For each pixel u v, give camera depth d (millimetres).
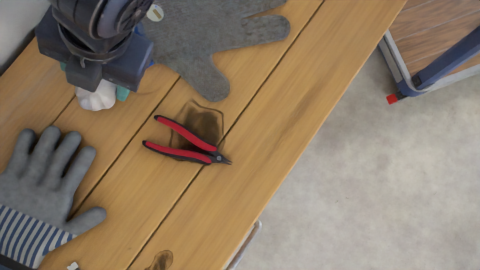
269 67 600
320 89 596
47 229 534
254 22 602
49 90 586
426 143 1509
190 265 550
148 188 566
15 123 577
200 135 580
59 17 395
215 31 598
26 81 588
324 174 1480
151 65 596
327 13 617
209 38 594
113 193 564
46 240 529
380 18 617
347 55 606
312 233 1444
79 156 552
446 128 1521
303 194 1466
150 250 552
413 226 1456
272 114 588
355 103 1529
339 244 1440
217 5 615
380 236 1448
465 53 1078
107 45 395
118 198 563
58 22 408
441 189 1481
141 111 584
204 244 555
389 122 1519
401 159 1497
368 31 613
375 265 1430
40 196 544
